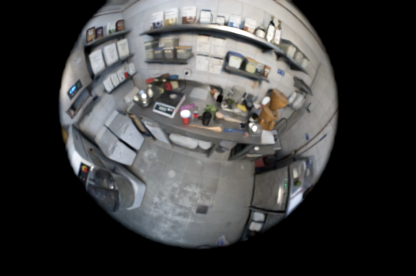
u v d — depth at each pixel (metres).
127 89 1.304
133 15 0.471
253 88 0.980
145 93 0.910
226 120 0.791
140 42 0.828
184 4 0.450
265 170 1.051
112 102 0.987
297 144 0.678
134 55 0.990
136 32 0.702
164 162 1.189
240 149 1.252
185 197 0.802
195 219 0.497
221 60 0.873
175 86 1.094
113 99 1.000
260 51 0.652
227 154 1.375
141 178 0.884
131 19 0.516
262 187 0.636
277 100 0.687
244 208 0.572
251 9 0.342
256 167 1.136
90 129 0.512
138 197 0.501
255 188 0.760
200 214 0.578
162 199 0.709
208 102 0.975
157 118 0.761
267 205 0.306
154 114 0.790
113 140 0.900
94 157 0.299
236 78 0.977
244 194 0.790
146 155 1.210
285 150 0.932
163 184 0.910
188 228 0.332
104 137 0.761
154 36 0.696
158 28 0.508
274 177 0.549
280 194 0.274
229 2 0.360
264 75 0.647
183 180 1.014
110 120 0.860
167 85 1.059
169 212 0.548
